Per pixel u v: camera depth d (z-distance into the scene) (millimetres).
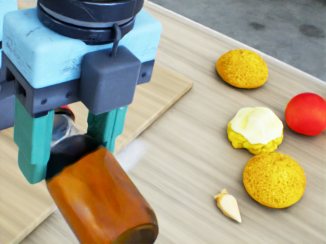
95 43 318
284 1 2865
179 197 584
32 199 550
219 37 839
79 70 328
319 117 646
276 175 570
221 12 2713
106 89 322
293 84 759
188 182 601
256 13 2735
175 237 542
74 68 324
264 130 631
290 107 662
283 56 2445
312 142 667
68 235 534
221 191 583
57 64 313
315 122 647
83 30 307
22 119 360
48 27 314
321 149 659
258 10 2761
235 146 644
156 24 349
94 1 295
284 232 556
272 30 2616
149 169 612
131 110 670
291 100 669
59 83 326
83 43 316
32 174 383
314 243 547
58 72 317
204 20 2638
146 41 350
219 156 637
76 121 647
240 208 578
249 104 716
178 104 705
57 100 333
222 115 695
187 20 872
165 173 610
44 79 314
